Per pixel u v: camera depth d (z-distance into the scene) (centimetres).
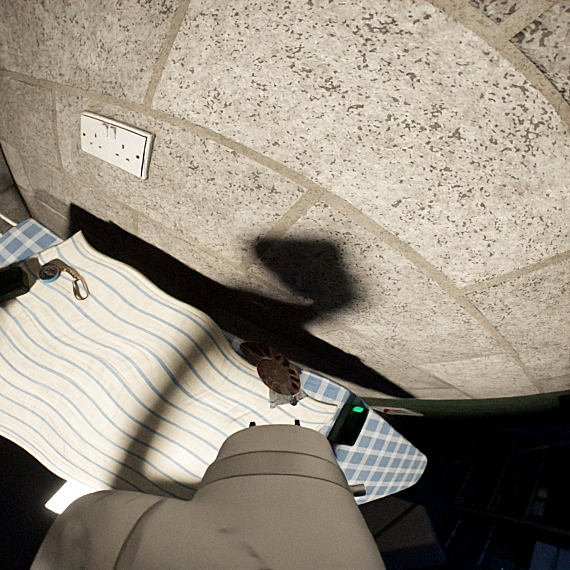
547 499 64.4
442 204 17.9
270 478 7.3
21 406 19.1
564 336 22.1
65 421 21.7
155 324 33.9
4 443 47.3
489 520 85.4
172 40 8.8
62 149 25.7
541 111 6.2
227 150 20.8
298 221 26.9
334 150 17.5
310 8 5.3
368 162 17.4
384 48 7.3
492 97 7.5
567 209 11.1
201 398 32.2
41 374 22.9
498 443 96.9
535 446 93.6
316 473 8.0
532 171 10.8
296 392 34.1
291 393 33.1
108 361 28.6
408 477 39.8
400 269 27.3
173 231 37.9
